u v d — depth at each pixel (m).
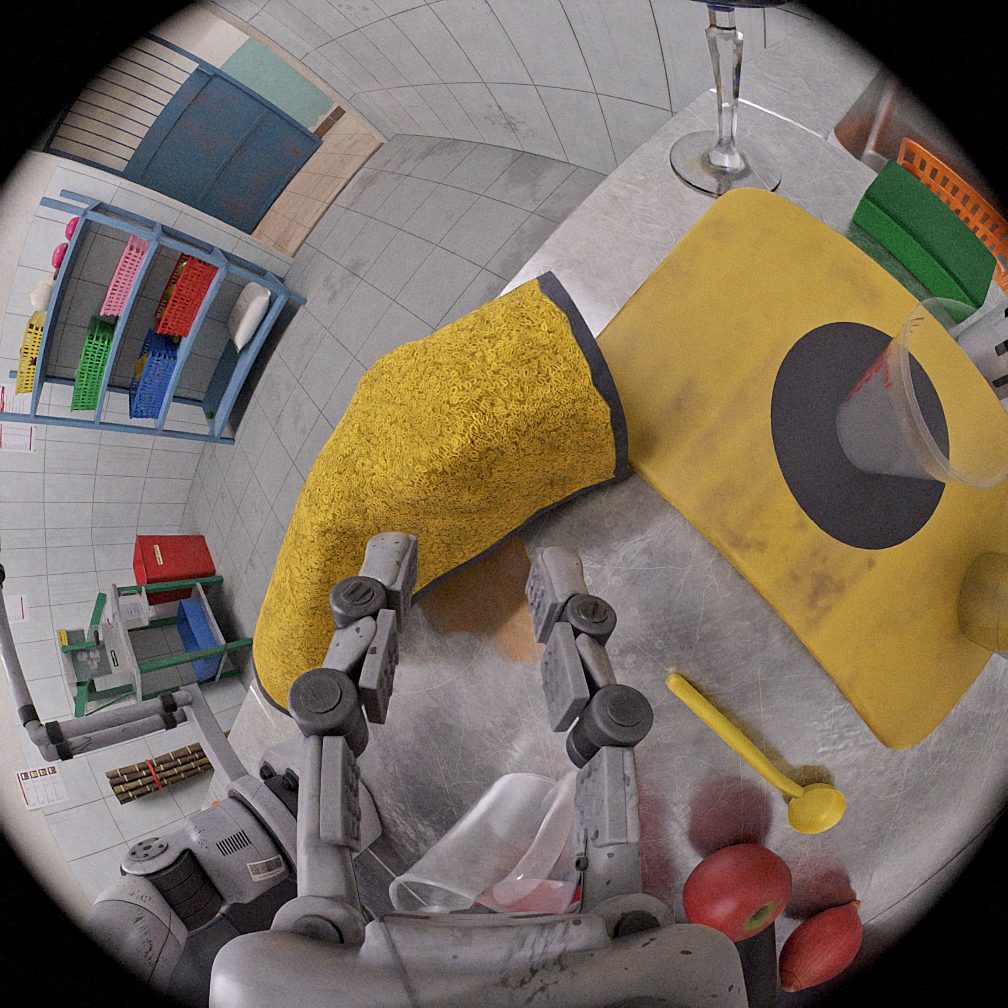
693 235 0.143
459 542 0.166
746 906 0.091
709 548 0.172
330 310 1.544
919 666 0.093
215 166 1.422
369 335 1.418
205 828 0.168
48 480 1.203
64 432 1.183
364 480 0.132
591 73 0.521
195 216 1.100
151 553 1.690
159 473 1.964
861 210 0.103
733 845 0.143
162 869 0.111
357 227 1.503
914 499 0.100
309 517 0.139
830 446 0.121
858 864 0.098
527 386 0.115
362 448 0.131
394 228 1.389
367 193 1.496
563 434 0.127
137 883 0.083
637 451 0.161
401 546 0.092
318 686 0.055
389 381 0.127
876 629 0.108
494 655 0.224
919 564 0.098
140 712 0.225
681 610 0.178
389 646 0.069
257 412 1.797
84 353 0.930
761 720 0.154
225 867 0.154
